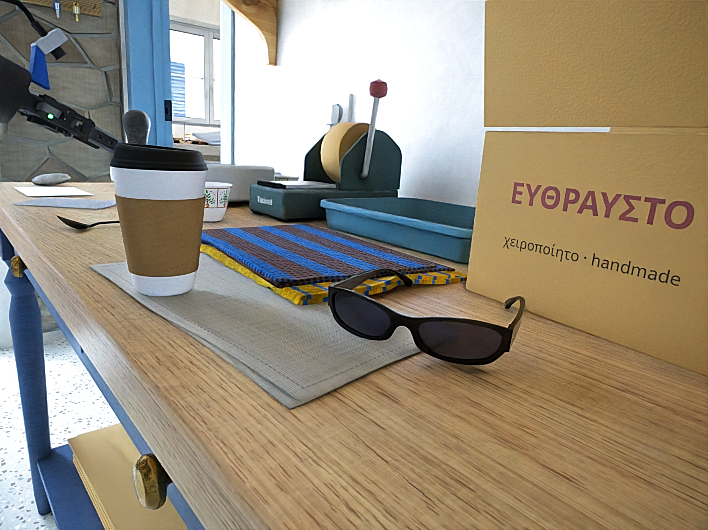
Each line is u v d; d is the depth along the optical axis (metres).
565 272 0.359
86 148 2.088
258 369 0.255
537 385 0.264
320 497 0.169
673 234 0.297
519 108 0.373
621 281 0.326
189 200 0.344
